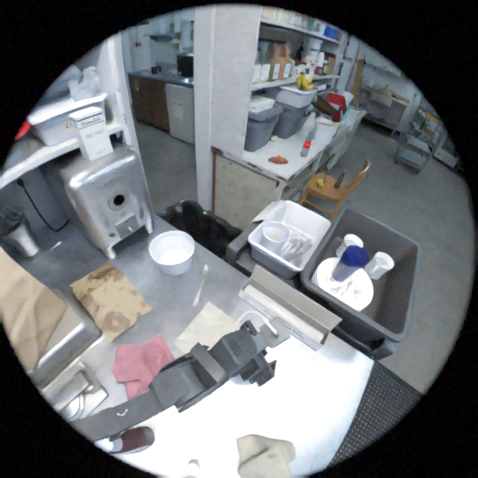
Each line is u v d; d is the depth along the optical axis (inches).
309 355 27.50
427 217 106.21
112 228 30.32
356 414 47.10
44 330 20.89
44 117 19.74
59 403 18.76
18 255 32.87
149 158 116.60
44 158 22.05
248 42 41.12
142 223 34.93
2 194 28.07
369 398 49.63
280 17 40.48
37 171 31.94
